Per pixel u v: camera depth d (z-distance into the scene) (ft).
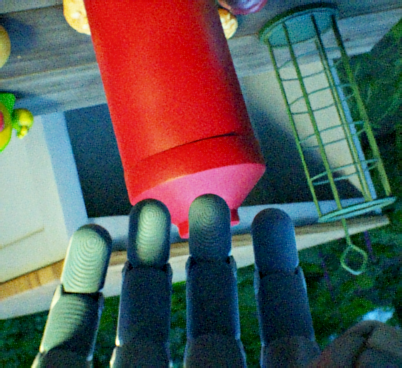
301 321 0.597
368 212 6.012
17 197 3.316
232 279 0.644
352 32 2.326
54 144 3.174
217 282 0.632
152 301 0.600
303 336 0.587
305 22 2.058
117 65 1.130
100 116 5.017
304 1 1.956
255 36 2.124
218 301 0.621
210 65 1.115
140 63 1.102
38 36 1.724
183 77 1.089
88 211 4.589
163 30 1.104
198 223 0.655
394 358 0.330
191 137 1.068
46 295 3.732
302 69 6.574
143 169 1.089
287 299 0.608
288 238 0.640
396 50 10.639
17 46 1.749
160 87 1.087
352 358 0.318
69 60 1.925
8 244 3.368
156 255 0.625
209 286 0.629
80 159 4.695
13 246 3.317
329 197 6.406
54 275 3.058
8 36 1.587
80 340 0.539
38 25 1.665
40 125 3.163
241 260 5.797
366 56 10.524
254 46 2.208
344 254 2.084
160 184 1.068
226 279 0.638
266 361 0.569
